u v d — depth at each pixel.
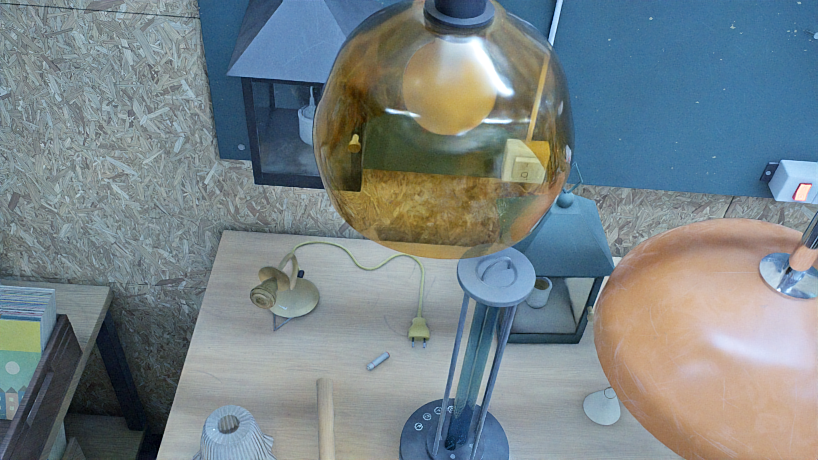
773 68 1.131
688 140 1.231
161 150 1.303
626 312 0.817
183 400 1.157
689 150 1.245
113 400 1.874
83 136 1.286
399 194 1.359
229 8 1.088
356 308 1.308
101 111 1.248
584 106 1.190
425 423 1.117
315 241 1.408
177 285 1.556
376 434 1.139
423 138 1.244
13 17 1.130
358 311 1.304
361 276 1.361
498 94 1.179
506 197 1.357
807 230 0.729
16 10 1.121
